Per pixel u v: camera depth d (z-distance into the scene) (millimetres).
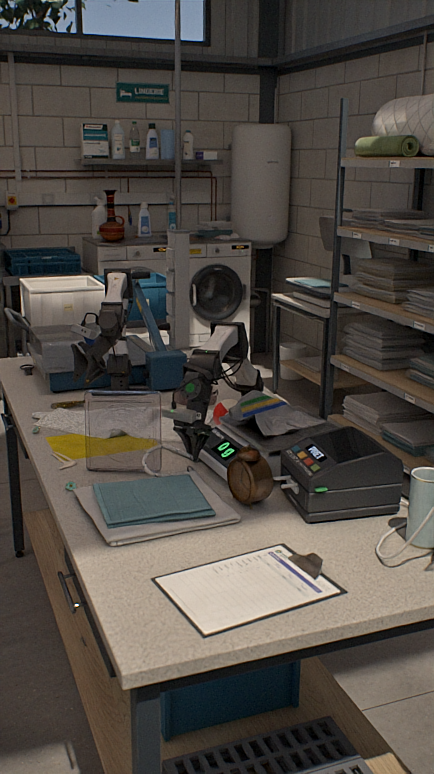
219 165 6554
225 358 2310
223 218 6691
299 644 1373
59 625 2594
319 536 1724
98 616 1417
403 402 4803
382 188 5254
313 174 6136
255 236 6335
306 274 6403
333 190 5869
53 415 2465
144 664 1282
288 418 2185
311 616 1421
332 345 4865
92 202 6202
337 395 5863
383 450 1785
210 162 6210
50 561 3006
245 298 6221
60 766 2256
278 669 2160
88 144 5887
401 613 1441
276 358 5808
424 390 4141
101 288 4436
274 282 6998
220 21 6286
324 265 6106
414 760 2289
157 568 1583
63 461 2127
